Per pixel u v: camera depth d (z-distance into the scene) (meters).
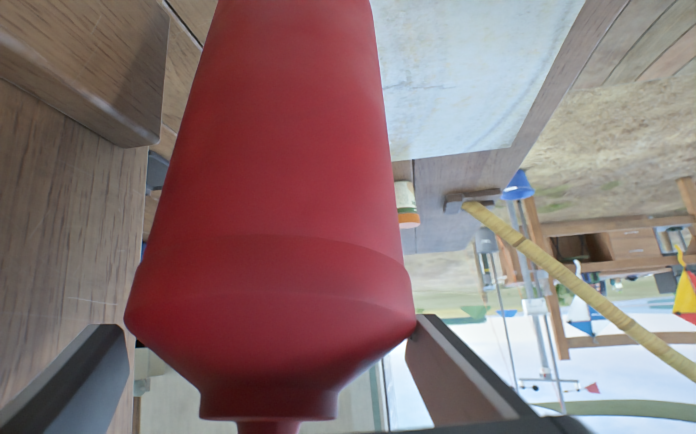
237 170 0.108
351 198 0.110
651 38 1.646
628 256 4.603
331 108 0.127
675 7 1.510
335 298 0.091
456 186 0.690
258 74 0.131
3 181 0.125
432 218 0.901
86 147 0.162
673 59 1.799
